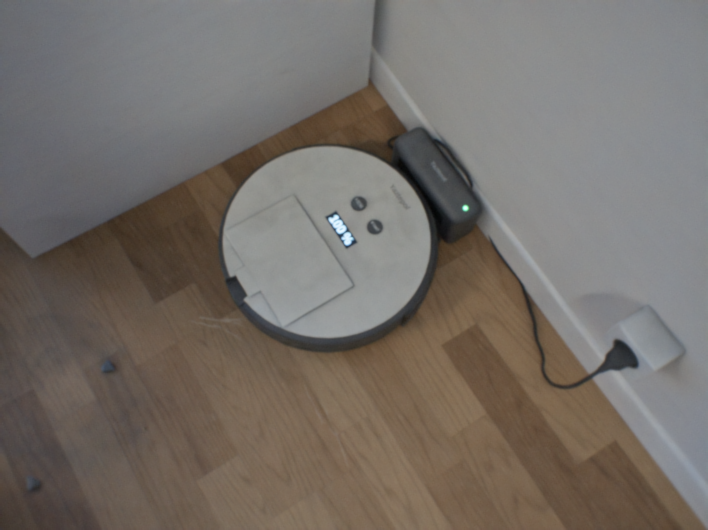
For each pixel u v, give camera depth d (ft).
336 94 4.181
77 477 3.527
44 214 3.627
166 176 3.925
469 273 3.911
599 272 3.203
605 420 3.663
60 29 2.745
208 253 3.922
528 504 3.521
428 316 3.826
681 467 3.412
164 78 3.269
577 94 2.710
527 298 3.844
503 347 3.777
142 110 3.368
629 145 2.600
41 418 3.616
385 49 3.983
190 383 3.684
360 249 3.657
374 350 3.758
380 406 3.662
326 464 3.563
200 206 4.014
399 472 3.557
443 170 3.767
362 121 4.215
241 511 3.485
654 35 2.250
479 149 3.600
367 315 3.540
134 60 3.077
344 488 3.528
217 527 3.460
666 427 3.396
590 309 3.441
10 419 3.613
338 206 3.735
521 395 3.695
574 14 2.512
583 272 3.322
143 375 3.694
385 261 3.638
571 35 2.578
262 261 3.609
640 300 3.038
